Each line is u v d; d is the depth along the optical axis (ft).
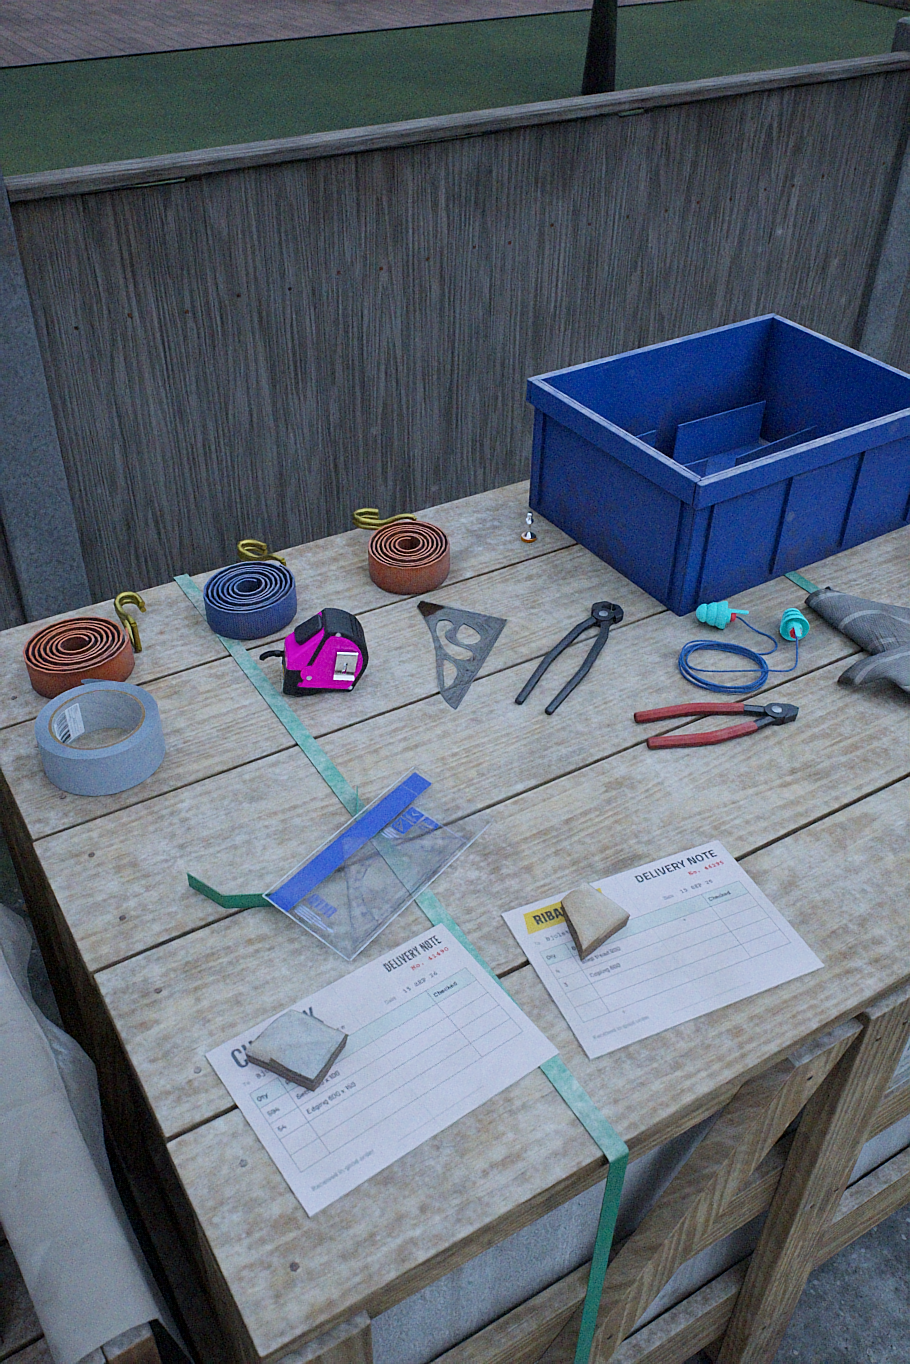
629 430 4.950
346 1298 2.378
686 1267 3.948
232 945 3.070
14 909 6.360
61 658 3.817
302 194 5.684
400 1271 2.423
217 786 3.536
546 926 3.129
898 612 4.190
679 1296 4.084
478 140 6.063
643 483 4.189
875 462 4.436
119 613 4.084
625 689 3.936
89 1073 3.020
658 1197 3.444
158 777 3.562
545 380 4.543
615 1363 3.920
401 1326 2.975
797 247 7.806
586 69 21.281
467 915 3.163
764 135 7.124
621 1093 2.752
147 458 5.984
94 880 3.236
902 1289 4.869
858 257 8.185
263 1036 2.770
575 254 6.812
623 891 3.230
